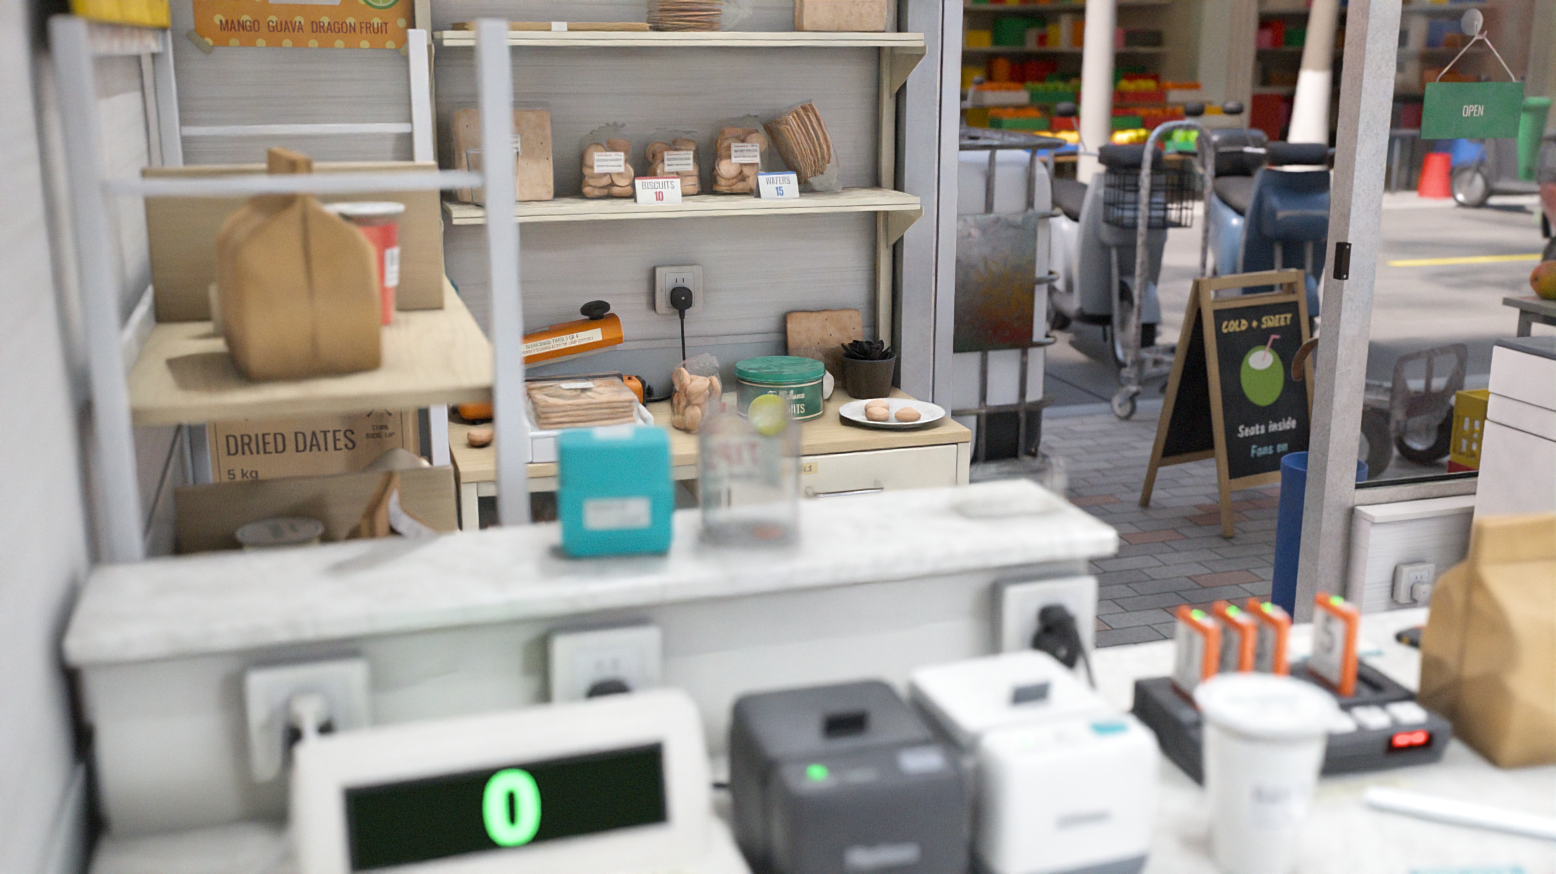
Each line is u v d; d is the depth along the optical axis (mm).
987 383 4941
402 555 1238
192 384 1377
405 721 1185
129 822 1138
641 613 1223
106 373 1255
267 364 1387
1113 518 4887
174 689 1125
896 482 2531
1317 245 7197
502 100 1299
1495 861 1112
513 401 1364
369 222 1658
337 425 2309
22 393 1051
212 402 1312
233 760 1151
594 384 2470
